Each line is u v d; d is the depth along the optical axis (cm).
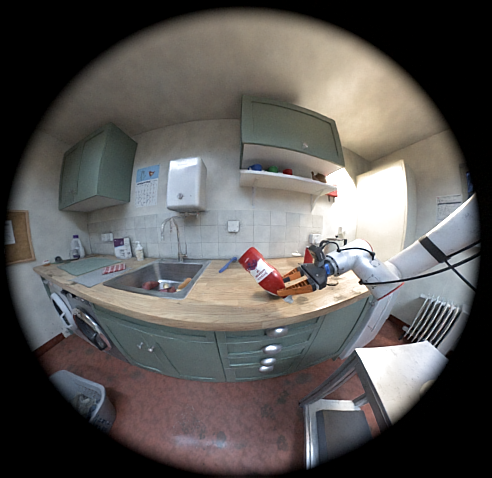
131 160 60.0
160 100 35.7
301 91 34.2
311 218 84.1
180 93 35.2
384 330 50.0
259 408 26.7
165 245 78.3
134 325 26.9
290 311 27.2
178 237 71.3
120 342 29.4
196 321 23.4
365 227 79.2
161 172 69.0
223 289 41.0
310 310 26.2
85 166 32.4
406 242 42.1
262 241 83.9
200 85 32.7
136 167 64.8
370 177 64.1
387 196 51.9
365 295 28.4
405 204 37.9
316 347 36.7
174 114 51.2
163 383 33.9
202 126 64.6
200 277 50.9
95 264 45.8
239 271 60.4
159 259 75.7
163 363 31.9
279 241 85.0
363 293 27.9
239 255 84.2
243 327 24.4
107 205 62.3
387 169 45.5
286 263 73.0
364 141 55.7
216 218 78.5
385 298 34.4
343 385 27.2
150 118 47.3
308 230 85.6
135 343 29.6
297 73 23.1
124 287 31.1
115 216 69.7
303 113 42.8
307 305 28.7
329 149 48.4
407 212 37.5
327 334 36.5
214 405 27.8
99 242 70.2
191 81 28.8
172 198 56.2
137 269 51.2
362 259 18.6
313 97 36.1
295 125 44.6
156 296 30.7
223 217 78.8
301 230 85.1
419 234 39.6
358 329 41.0
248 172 55.2
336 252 24.1
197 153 69.3
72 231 48.0
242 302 33.0
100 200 47.9
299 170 69.2
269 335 28.6
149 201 71.8
